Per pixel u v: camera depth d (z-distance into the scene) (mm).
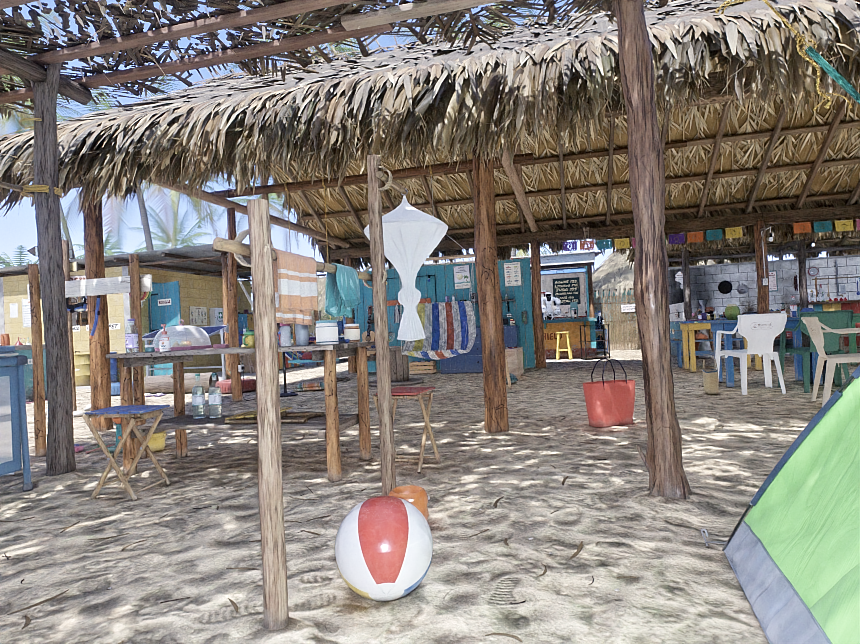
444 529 2233
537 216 9915
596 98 3298
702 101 3805
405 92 3670
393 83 3772
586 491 2641
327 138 3742
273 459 1538
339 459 3070
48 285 3391
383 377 2504
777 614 1379
